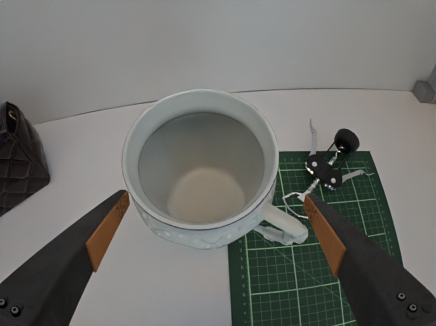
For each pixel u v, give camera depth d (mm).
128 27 301
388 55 388
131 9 280
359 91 451
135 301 256
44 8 238
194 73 386
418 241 290
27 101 350
